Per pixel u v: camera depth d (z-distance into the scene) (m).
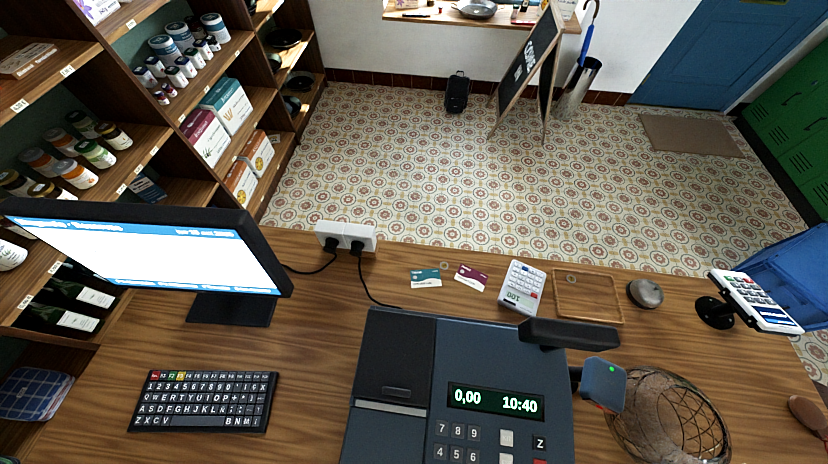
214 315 0.729
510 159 2.372
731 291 0.685
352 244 0.749
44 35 0.946
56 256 0.903
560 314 0.737
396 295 0.775
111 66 1.013
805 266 1.530
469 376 0.509
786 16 2.095
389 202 2.125
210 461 0.587
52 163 1.043
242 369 0.677
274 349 0.701
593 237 1.983
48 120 1.084
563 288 0.784
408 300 0.768
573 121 2.638
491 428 0.483
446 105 2.606
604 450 0.603
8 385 0.988
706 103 2.687
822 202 1.965
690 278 0.810
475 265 0.825
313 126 2.566
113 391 0.650
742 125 2.565
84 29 0.910
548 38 1.881
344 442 0.484
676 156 2.410
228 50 1.565
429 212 2.081
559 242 1.959
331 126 2.568
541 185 2.227
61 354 1.083
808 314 1.485
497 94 2.515
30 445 0.938
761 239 1.988
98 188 1.049
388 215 2.063
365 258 0.833
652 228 2.027
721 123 2.628
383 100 2.776
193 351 0.696
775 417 0.637
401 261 0.829
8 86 0.807
